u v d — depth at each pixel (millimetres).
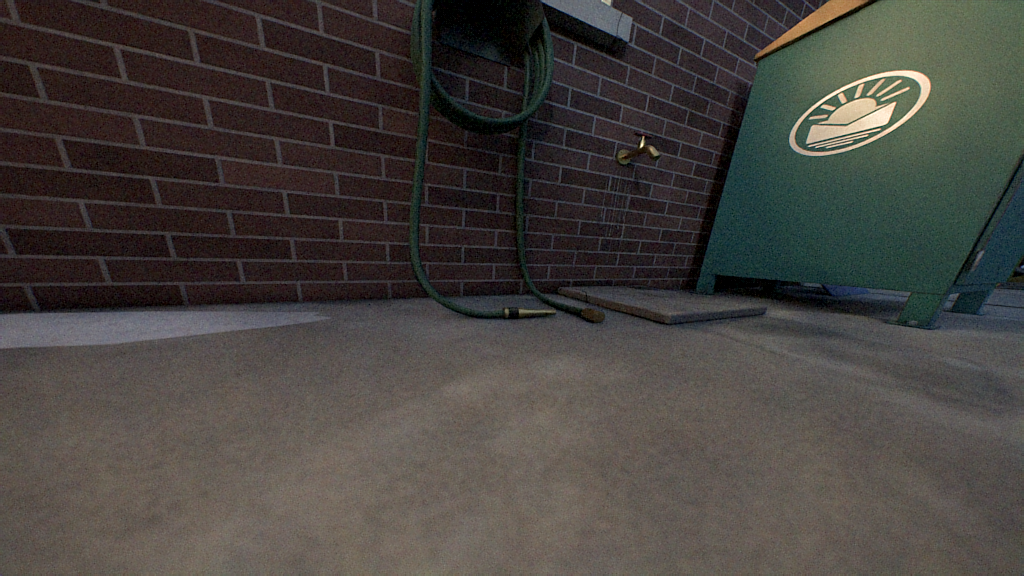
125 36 446
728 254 1003
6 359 304
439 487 163
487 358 359
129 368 294
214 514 142
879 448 213
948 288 611
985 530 149
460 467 178
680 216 1073
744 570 126
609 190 906
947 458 204
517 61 685
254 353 346
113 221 498
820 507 159
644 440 211
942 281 617
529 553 129
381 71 586
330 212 623
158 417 216
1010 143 543
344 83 568
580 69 753
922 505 163
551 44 603
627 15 722
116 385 260
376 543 131
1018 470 195
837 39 741
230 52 495
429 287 551
